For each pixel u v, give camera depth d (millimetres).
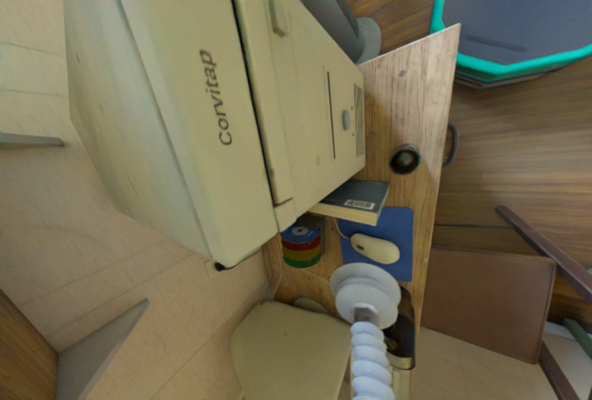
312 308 635
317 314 534
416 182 327
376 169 361
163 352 465
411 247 368
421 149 306
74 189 323
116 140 144
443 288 616
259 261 757
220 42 81
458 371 699
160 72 66
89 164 336
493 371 684
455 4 518
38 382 239
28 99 279
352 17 640
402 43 783
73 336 333
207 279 558
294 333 502
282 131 118
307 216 498
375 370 67
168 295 466
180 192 96
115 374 388
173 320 481
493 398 618
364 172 377
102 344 324
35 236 292
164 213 132
